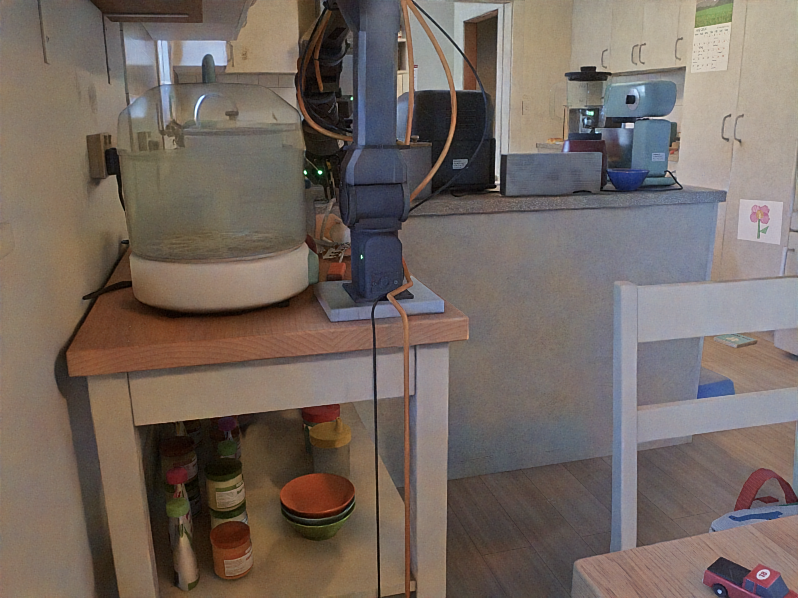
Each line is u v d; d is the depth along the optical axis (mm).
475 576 1770
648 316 1056
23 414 655
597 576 613
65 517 781
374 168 876
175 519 972
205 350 802
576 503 2099
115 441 822
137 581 874
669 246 2242
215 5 1880
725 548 649
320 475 1154
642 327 1056
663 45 4554
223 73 4864
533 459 2312
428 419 925
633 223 2185
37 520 670
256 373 852
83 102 1105
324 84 1124
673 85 2236
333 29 1001
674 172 4134
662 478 2235
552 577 1761
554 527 1978
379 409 2115
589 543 1900
